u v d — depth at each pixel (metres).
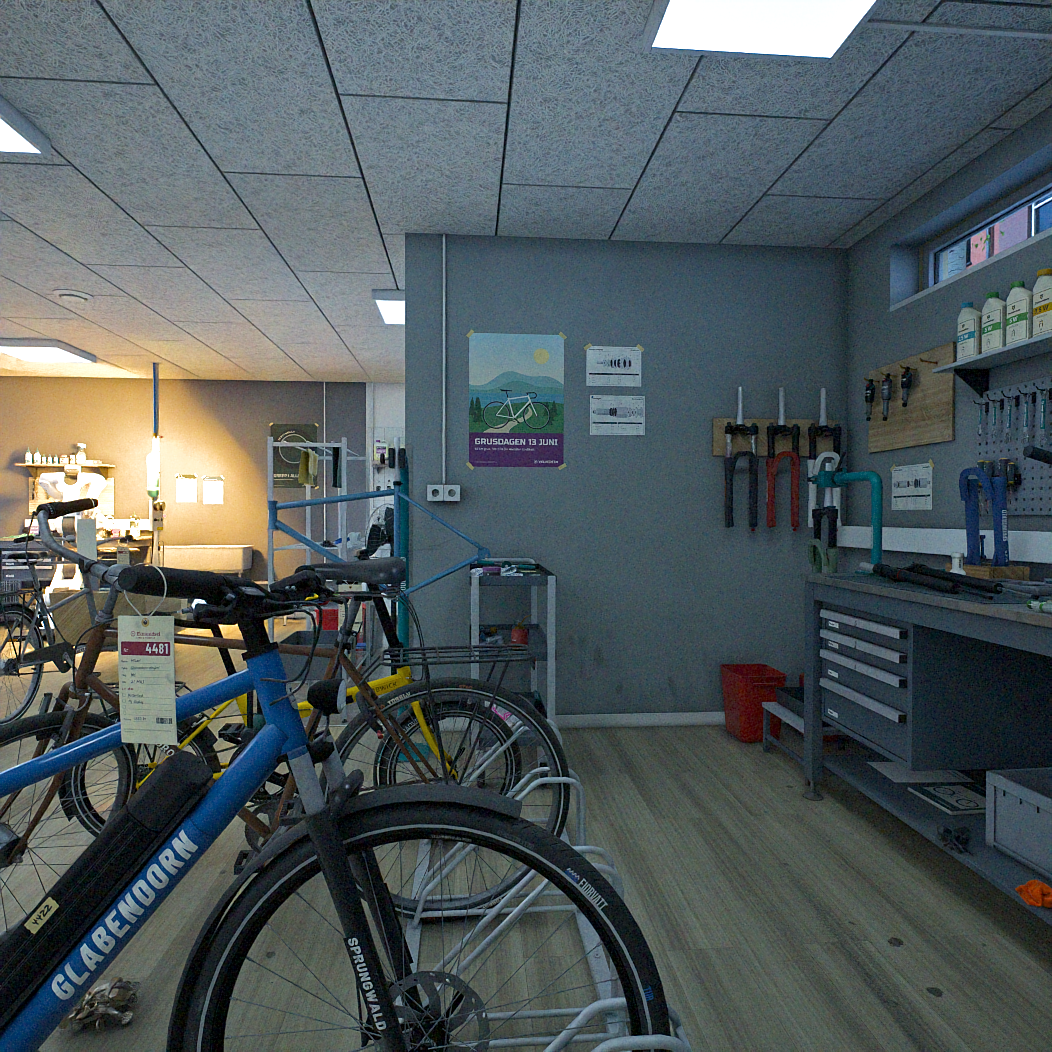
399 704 1.845
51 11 2.017
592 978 1.688
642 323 3.699
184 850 0.991
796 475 3.676
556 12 2.016
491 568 2.853
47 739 1.726
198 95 2.419
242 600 0.865
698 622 3.750
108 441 7.430
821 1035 1.511
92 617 4.517
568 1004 1.605
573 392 3.674
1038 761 2.228
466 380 3.626
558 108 2.492
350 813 1.035
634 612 3.720
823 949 1.811
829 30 1.994
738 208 3.299
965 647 2.201
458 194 3.162
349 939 0.948
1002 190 2.835
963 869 2.223
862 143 2.722
